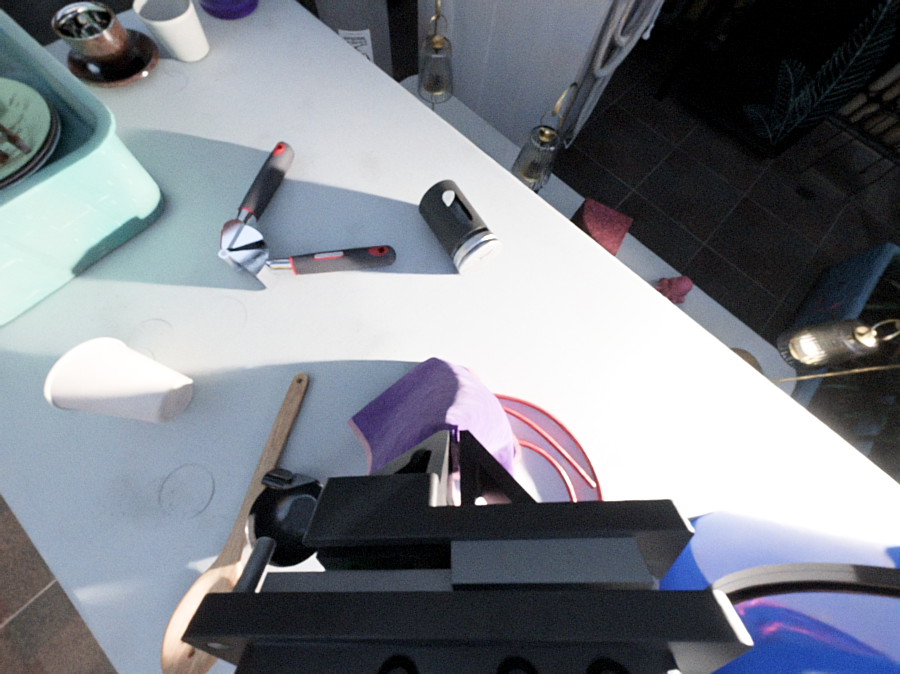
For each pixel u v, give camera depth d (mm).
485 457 113
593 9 784
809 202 1483
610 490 357
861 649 185
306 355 379
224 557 303
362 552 77
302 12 549
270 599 62
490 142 885
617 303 426
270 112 481
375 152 472
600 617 54
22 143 394
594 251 448
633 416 384
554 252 443
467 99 1183
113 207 363
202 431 347
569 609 55
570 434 366
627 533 64
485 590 64
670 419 386
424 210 400
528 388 385
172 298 388
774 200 1472
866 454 936
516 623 54
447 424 134
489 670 53
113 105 465
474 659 54
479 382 283
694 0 1715
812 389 984
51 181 297
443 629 55
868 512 369
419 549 76
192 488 331
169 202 425
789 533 273
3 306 349
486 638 53
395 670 54
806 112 1301
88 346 301
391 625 56
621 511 68
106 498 323
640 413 385
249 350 376
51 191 311
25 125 422
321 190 447
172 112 469
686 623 52
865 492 376
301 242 421
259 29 530
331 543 72
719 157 1527
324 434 354
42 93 458
